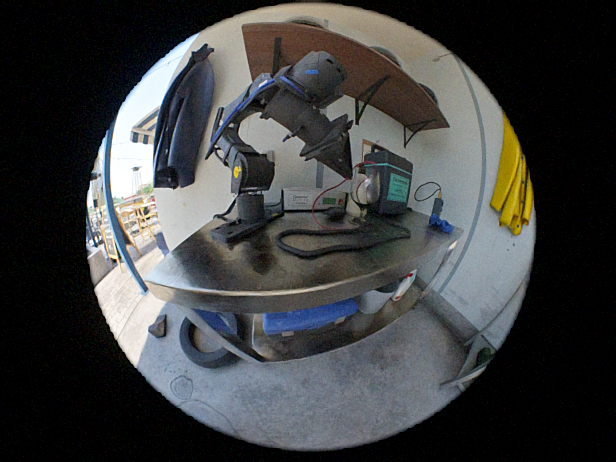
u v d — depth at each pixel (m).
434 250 0.184
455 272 0.441
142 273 0.463
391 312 0.502
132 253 0.563
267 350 0.327
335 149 0.168
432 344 0.293
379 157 0.384
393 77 0.177
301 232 0.228
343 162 0.193
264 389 0.205
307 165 0.519
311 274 0.124
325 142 0.153
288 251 0.165
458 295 0.368
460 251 0.425
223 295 0.084
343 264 0.143
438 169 0.547
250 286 0.099
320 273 0.126
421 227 0.315
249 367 0.300
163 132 0.163
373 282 0.133
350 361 0.373
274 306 0.104
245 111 0.177
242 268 0.121
